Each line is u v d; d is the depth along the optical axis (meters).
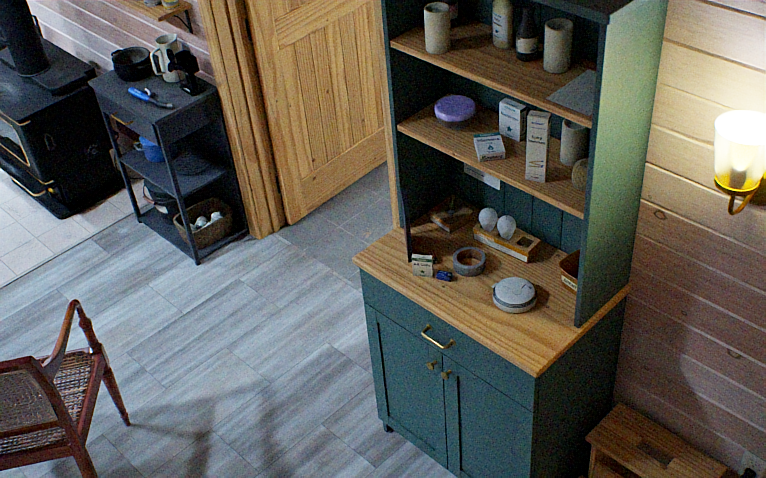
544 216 2.719
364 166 4.604
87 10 4.430
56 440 2.921
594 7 1.878
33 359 2.586
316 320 3.871
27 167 4.406
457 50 2.377
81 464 2.968
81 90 4.251
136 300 4.061
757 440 2.570
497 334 2.501
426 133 2.580
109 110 3.966
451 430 2.944
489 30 2.448
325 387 3.579
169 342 3.840
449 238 2.832
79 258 4.322
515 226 2.721
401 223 2.875
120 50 3.977
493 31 2.358
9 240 4.466
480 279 2.677
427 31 2.338
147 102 3.787
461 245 2.802
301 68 3.989
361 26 4.167
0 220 4.600
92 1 4.332
